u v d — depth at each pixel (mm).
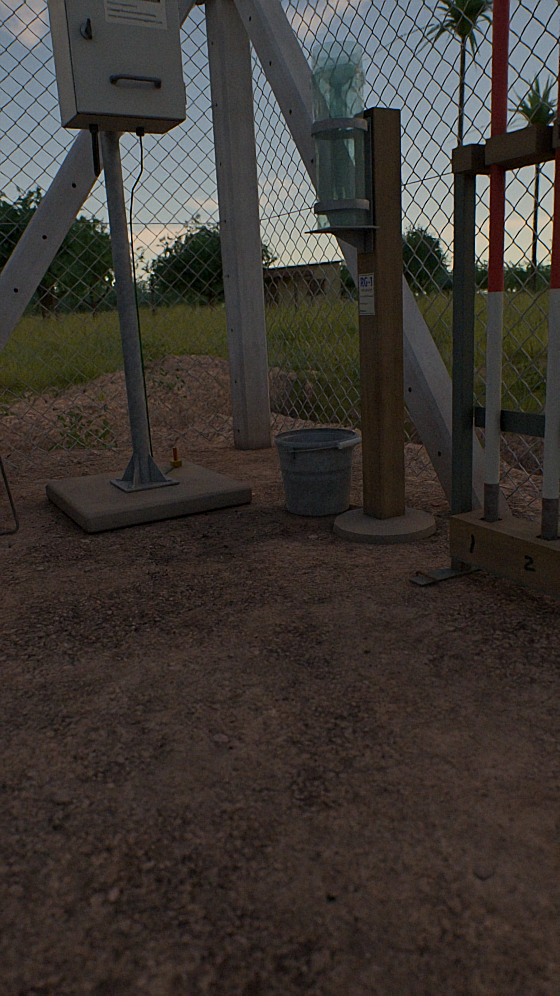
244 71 2596
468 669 1126
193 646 1251
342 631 1277
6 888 743
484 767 892
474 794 845
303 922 684
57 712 1066
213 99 2650
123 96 1758
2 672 1194
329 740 964
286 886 727
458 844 770
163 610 1406
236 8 2539
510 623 1275
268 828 807
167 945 666
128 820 832
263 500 2153
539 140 1142
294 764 918
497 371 1342
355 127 1521
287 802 849
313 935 669
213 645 1251
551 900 693
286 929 677
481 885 715
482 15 31734
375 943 657
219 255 49576
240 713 1038
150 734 999
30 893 735
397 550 1671
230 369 2901
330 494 1953
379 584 1478
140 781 900
